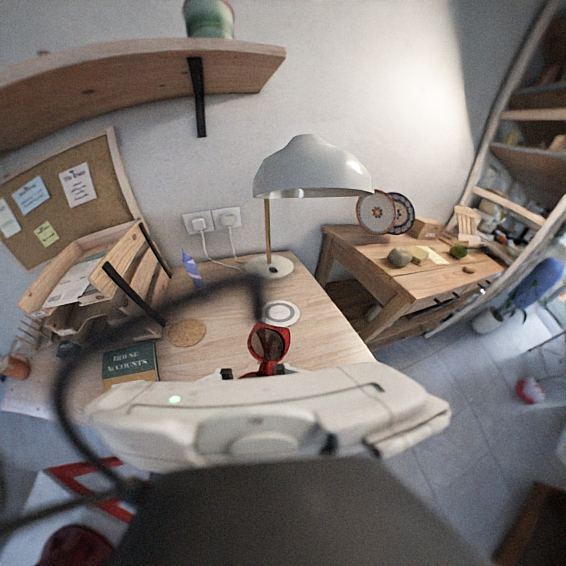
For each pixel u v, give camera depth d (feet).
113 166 0.769
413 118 0.718
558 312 3.975
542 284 2.997
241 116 0.744
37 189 0.486
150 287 1.646
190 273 1.239
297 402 0.283
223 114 0.688
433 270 1.375
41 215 0.713
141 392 0.287
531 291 3.613
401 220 1.574
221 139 0.926
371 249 1.582
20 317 1.392
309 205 1.764
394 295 1.410
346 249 1.870
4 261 0.710
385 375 0.334
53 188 0.595
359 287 2.951
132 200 1.125
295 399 0.291
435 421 0.170
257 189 0.528
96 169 0.707
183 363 1.110
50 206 0.713
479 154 0.960
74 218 0.976
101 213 1.094
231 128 0.844
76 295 0.748
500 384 2.349
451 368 3.048
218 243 1.909
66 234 1.052
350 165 0.400
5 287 0.908
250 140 0.996
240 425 0.190
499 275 2.037
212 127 0.791
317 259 2.579
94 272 0.655
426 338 3.739
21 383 0.579
